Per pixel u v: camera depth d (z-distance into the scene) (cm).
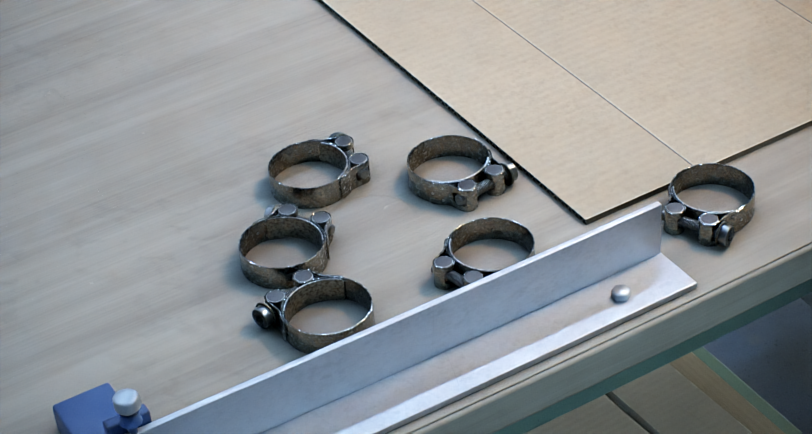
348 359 115.3
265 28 154.1
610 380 128.8
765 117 138.0
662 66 144.5
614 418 192.0
